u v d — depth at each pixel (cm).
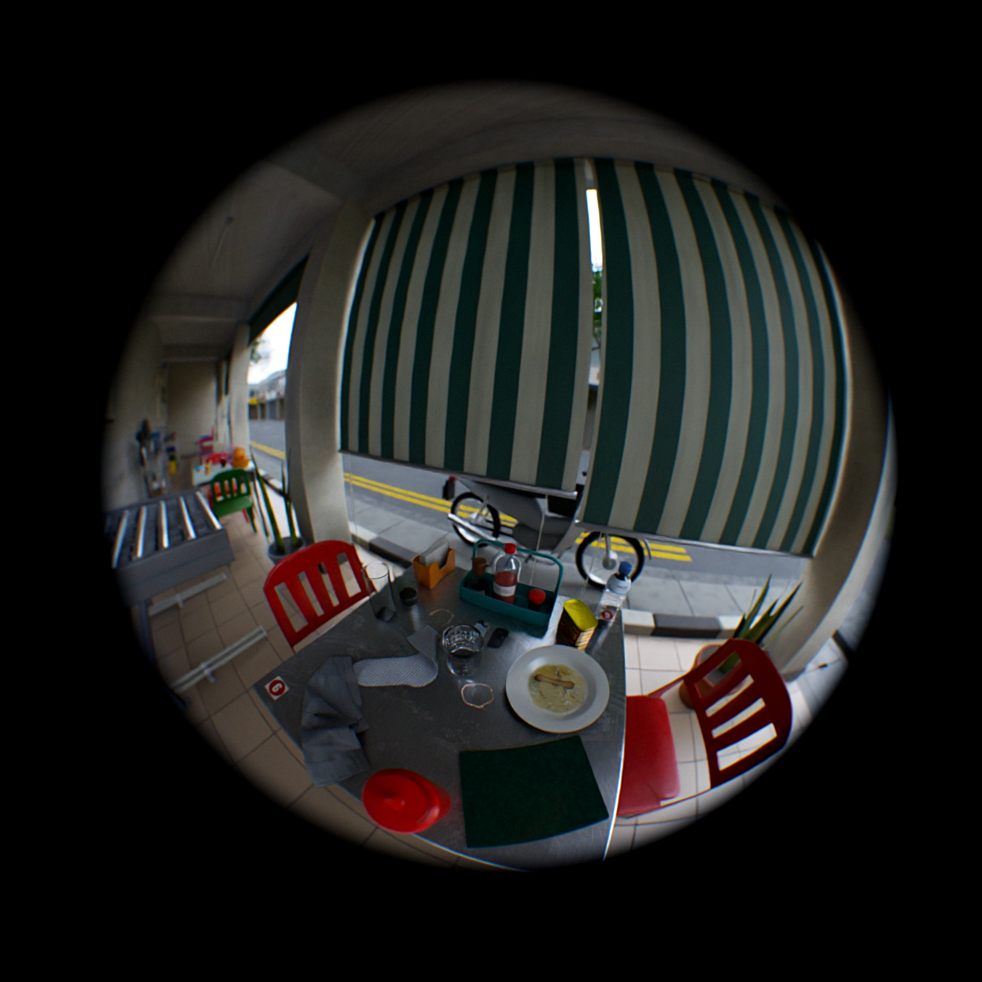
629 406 85.0
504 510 187.1
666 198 45.4
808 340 36.1
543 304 86.2
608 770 15.8
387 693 30.0
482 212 81.4
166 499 52.4
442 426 116.2
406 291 106.9
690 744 36.8
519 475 107.4
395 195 83.5
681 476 81.5
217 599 75.2
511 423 103.7
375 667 34.8
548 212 70.9
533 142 43.1
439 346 107.9
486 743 23.3
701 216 41.7
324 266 91.9
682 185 36.5
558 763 18.8
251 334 208.2
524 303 89.2
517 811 10.4
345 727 18.0
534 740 24.0
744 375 60.3
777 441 58.6
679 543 84.9
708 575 170.3
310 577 57.6
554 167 58.0
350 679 30.0
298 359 109.6
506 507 184.7
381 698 28.6
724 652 34.6
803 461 51.8
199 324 153.7
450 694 32.9
